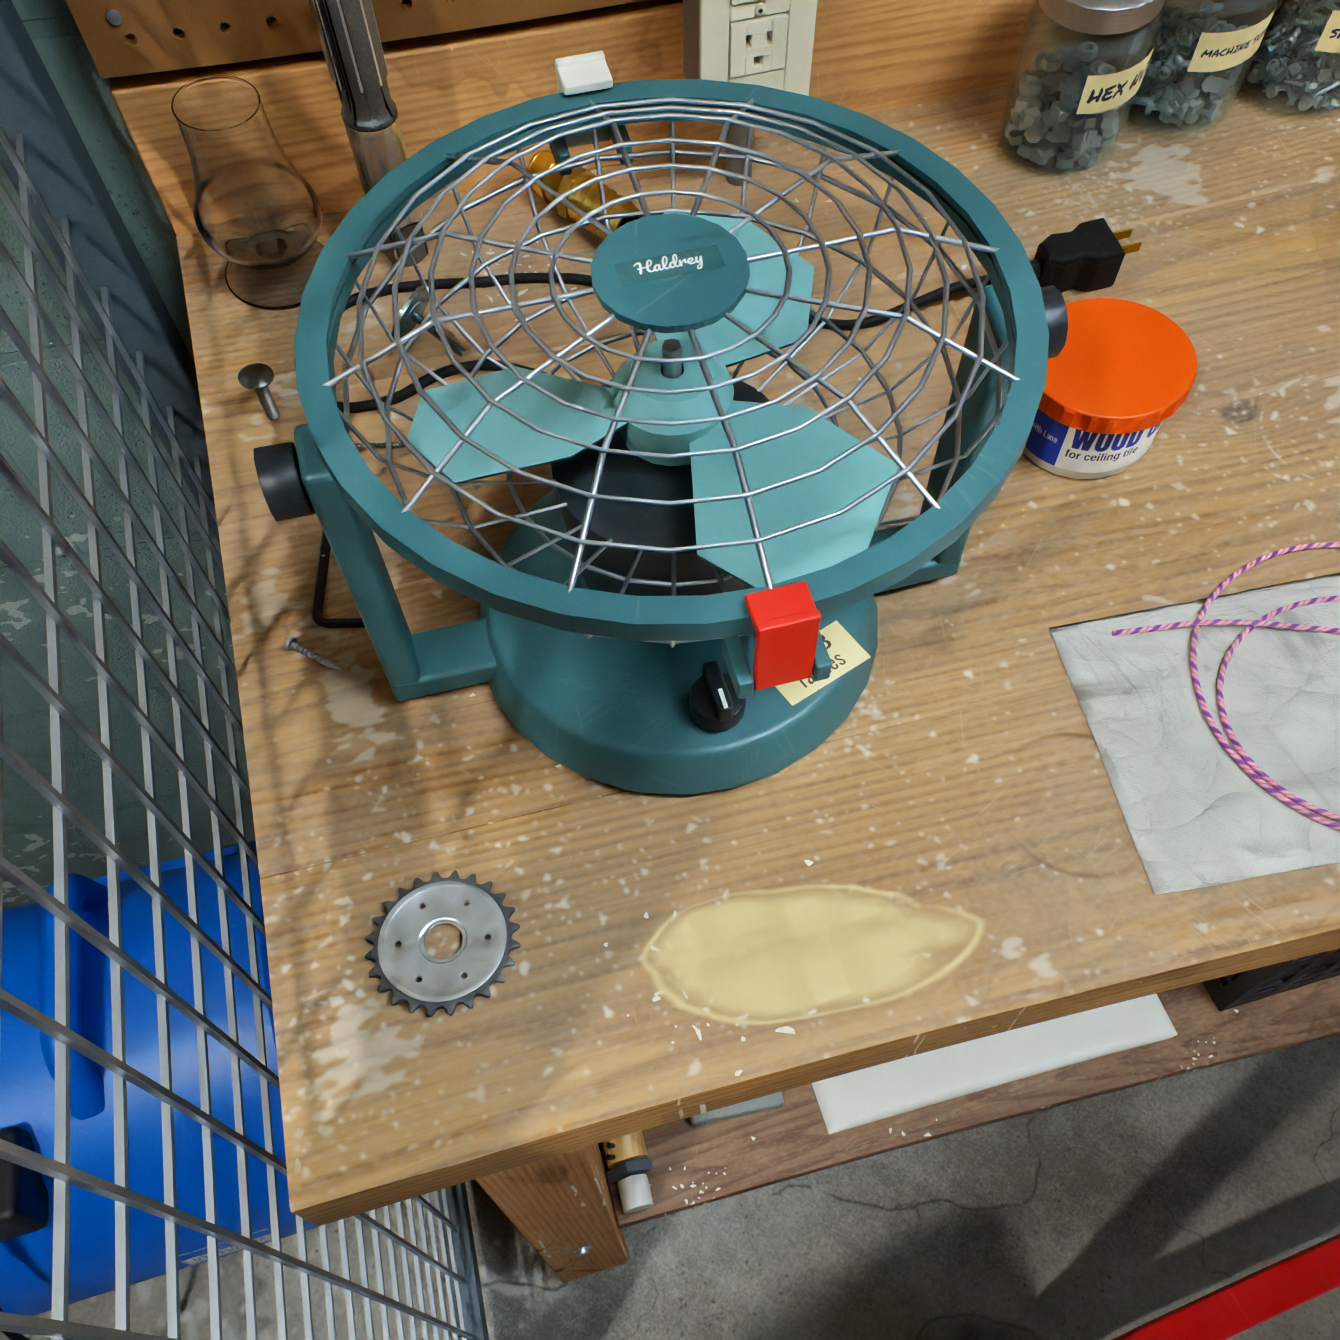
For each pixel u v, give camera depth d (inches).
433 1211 44.81
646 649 23.83
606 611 16.09
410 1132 20.73
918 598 26.04
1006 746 24.25
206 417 28.74
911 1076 45.66
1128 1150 54.81
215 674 48.24
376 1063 21.31
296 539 27.00
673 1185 44.82
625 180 32.69
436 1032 21.55
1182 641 25.29
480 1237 53.28
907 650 25.40
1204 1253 52.83
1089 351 26.46
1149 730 24.24
